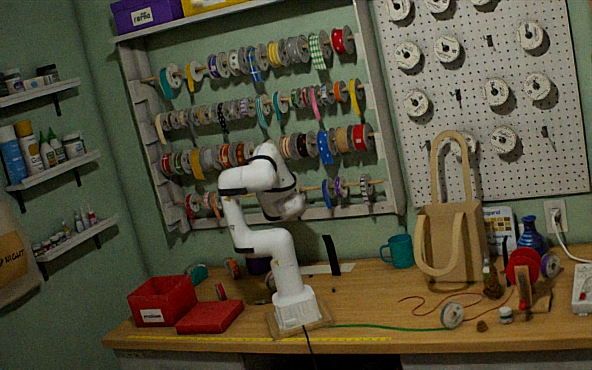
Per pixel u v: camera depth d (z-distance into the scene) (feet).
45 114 7.517
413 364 5.808
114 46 8.056
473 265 6.516
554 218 6.936
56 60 7.741
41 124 7.446
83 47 8.206
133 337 6.829
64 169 7.305
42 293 7.208
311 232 7.956
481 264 6.480
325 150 7.143
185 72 7.423
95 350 7.892
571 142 6.598
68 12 7.975
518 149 6.797
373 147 7.168
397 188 7.137
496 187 7.015
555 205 6.892
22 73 7.211
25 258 6.639
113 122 8.421
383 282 7.023
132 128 8.347
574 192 6.739
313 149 7.323
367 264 7.611
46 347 7.153
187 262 8.729
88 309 7.875
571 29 6.307
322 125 7.476
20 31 7.207
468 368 5.643
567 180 6.782
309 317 6.278
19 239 6.597
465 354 5.609
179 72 7.557
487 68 6.641
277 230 6.241
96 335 7.945
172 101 8.021
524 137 6.738
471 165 7.012
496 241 7.056
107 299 8.215
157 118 7.771
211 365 6.600
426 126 7.037
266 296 7.271
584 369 5.298
